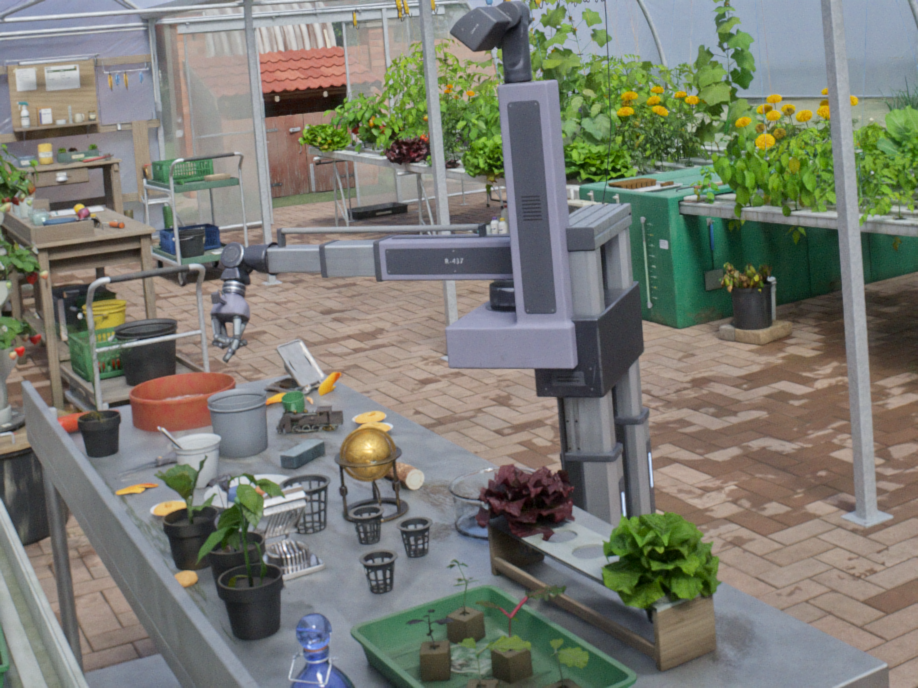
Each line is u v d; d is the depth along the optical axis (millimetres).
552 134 2689
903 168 6265
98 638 3618
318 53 15936
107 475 2495
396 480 2174
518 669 1559
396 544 2049
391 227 3041
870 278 7609
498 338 2719
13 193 4704
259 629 1729
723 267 7078
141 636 3619
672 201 6928
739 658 1572
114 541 2011
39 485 4422
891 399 5317
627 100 8509
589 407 2725
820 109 6788
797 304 7249
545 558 1947
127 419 2893
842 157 4051
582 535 1812
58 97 11418
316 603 1840
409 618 1692
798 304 7248
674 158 8530
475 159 8815
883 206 5611
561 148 2741
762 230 7221
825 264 7440
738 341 6522
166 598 1701
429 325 7540
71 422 2789
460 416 5652
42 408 2654
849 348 4077
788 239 7310
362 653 1671
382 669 1594
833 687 1477
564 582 1852
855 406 4067
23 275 7574
